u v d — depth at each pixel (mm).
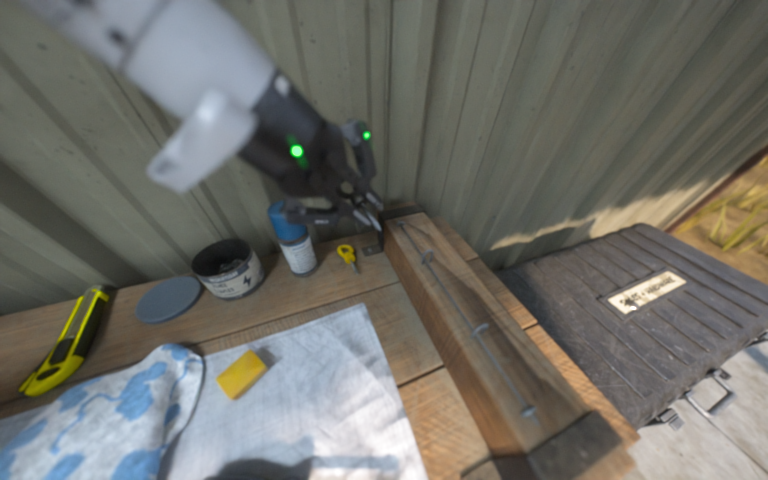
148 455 236
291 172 203
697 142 965
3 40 230
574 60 485
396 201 546
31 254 359
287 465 251
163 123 313
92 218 357
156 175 139
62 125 280
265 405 290
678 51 584
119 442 238
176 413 277
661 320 584
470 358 258
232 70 132
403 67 365
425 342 357
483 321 290
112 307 383
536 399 230
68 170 308
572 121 604
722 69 700
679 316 594
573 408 225
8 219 298
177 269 465
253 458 255
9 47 233
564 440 204
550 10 402
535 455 196
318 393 302
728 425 982
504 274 679
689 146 973
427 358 340
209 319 373
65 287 412
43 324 358
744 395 1068
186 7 115
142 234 396
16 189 295
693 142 961
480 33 386
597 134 640
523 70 460
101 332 352
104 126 296
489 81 449
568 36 415
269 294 412
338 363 330
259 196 400
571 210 953
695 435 953
